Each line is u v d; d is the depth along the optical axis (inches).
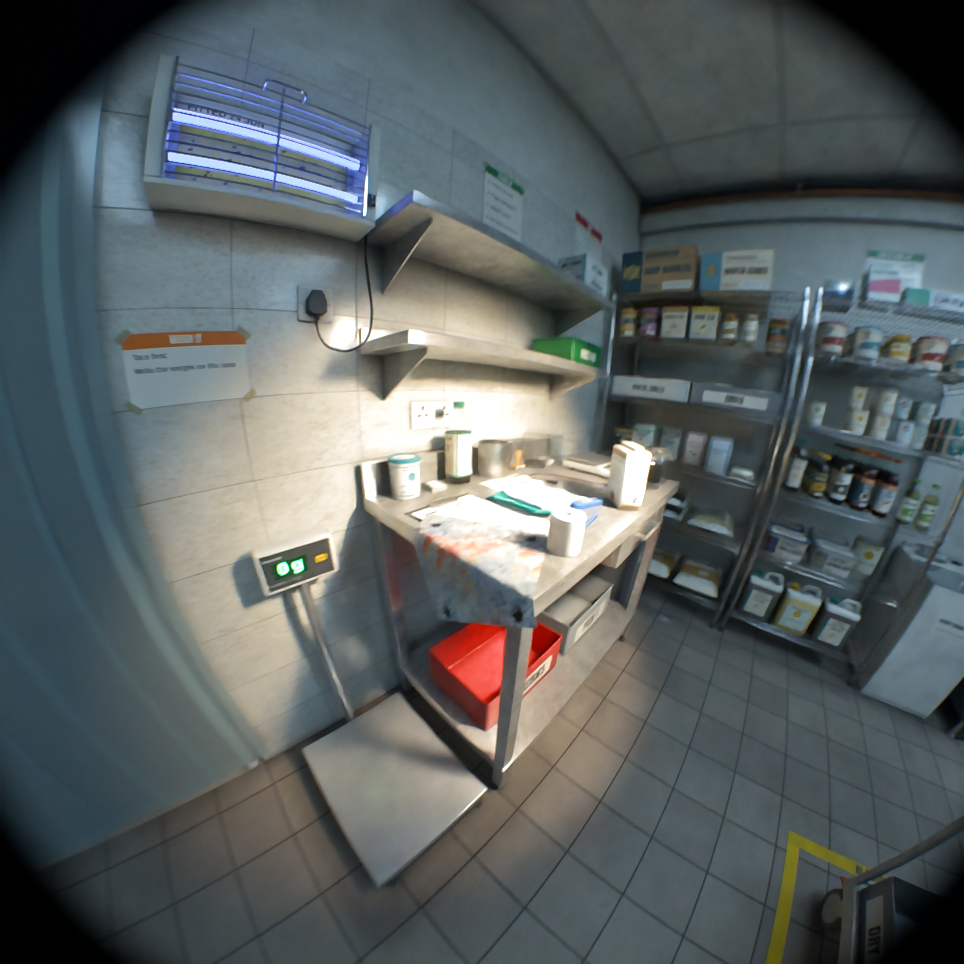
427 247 26.97
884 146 20.84
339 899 19.17
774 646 54.72
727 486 70.27
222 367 20.49
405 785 29.53
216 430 21.65
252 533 26.28
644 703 45.37
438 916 19.17
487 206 33.27
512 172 33.78
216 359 19.93
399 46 17.09
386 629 42.82
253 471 25.02
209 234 15.96
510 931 18.17
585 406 67.21
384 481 34.59
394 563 37.03
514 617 19.25
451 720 35.47
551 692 40.21
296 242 20.98
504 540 25.00
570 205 44.30
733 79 22.80
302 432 27.54
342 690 35.31
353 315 27.39
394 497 33.13
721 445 54.19
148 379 16.53
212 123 11.00
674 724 41.06
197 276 16.64
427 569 25.93
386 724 36.98
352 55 15.28
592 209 48.98
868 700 37.19
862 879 11.75
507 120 29.60
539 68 28.52
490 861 24.78
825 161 30.36
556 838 27.19
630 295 58.84
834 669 45.90
